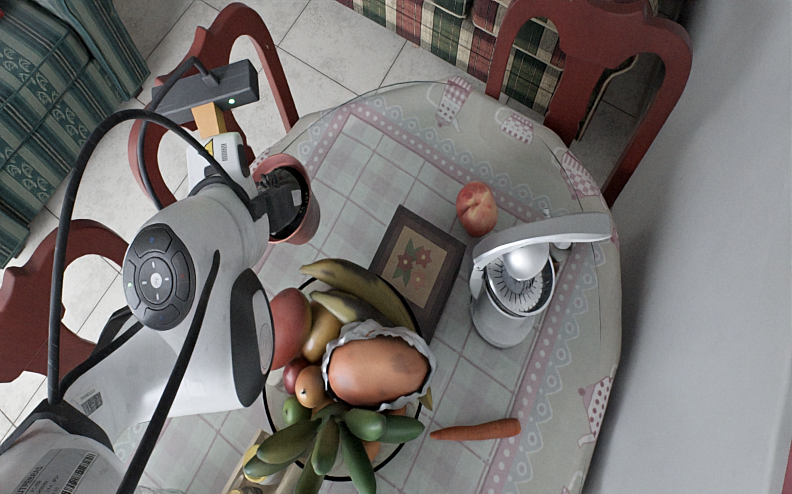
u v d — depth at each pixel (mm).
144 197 1922
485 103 1067
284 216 582
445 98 1081
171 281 360
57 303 291
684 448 589
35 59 1630
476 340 882
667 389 700
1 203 1677
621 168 1063
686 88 1341
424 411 841
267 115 2042
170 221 368
